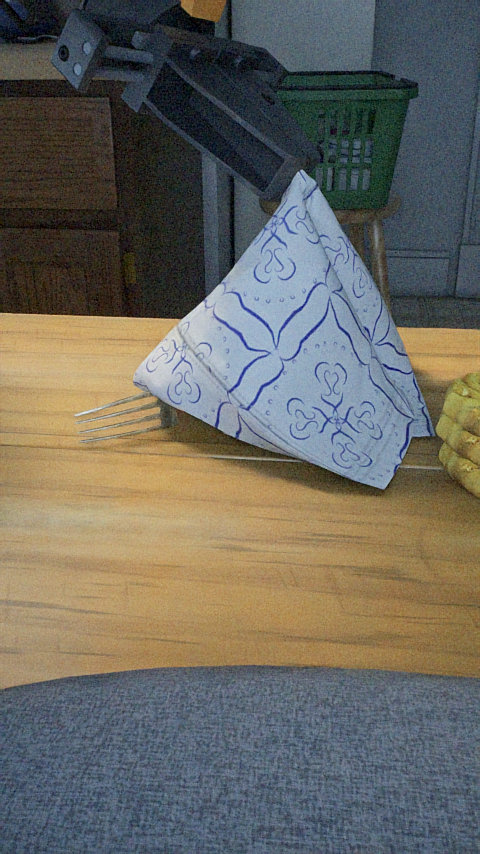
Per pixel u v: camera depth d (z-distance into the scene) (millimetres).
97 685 181
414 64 2795
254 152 400
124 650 278
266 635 284
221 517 350
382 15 2742
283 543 332
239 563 321
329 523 345
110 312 1399
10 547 332
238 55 415
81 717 168
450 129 2871
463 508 354
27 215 1364
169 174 1565
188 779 149
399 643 279
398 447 396
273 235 387
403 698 172
